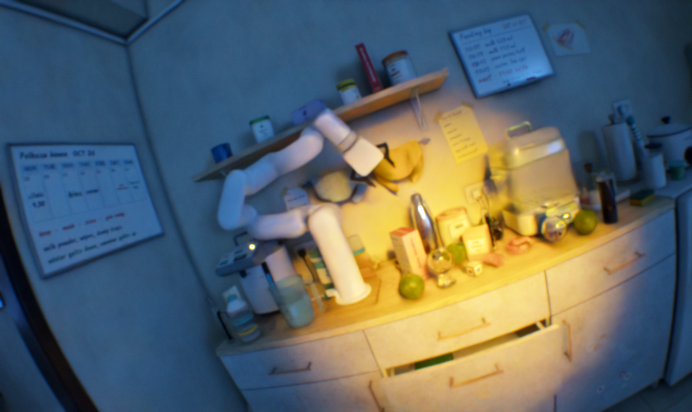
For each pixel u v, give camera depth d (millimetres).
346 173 1097
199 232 1338
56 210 723
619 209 698
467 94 1045
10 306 534
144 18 1156
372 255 1222
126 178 1089
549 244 733
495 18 961
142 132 1263
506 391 687
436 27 1011
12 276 513
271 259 1023
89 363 673
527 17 925
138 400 784
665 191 624
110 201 974
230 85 1183
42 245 641
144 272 1059
